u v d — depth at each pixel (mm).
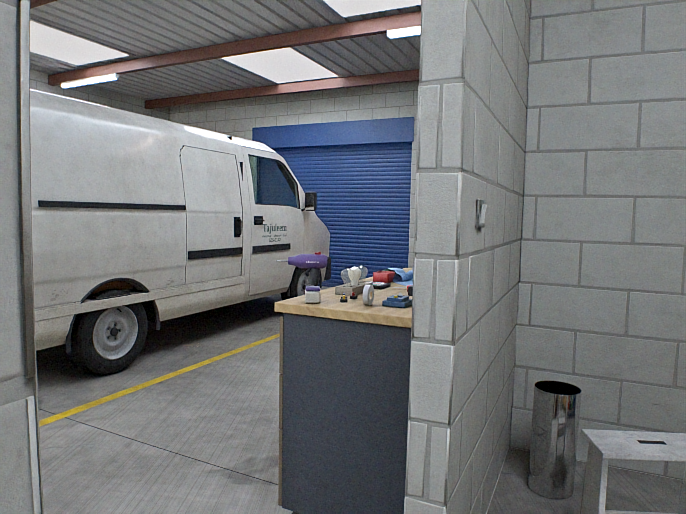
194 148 4435
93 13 5186
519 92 2249
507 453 2596
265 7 4971
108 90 8431
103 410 3031
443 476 1334
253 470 2373
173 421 2907
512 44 1979
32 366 286
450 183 1277
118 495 2118
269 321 5702
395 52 6272
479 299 1591
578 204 2451
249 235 5081
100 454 2475
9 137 270
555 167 2487
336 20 5268
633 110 2319
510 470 2417
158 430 2779
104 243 3527
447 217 1286
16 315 280
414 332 1345
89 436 2670
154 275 3988
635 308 2367
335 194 8421
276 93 7888
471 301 1471
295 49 6168
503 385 2282
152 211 3921
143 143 3906
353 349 1739
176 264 4189
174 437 2698
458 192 1268
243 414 3041
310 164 8616
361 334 1722
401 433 1680
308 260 1842
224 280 4775
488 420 1932
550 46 2458
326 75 7355
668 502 2130
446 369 1311
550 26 2452
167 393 3356
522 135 2416
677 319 2292
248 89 8116
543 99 2490
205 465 2406
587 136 2413
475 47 1347
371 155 8117
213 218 4574
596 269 2434
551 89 2470
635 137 2323
